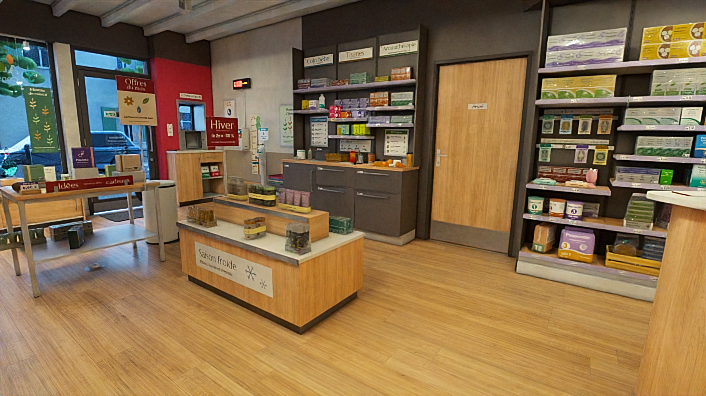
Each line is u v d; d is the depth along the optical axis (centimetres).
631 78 270.1
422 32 354.2
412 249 367.4
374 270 307.1
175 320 216.6
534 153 316.5
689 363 126.8
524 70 322.1
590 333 209.7
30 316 214.7
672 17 250.1
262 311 223.3
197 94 584.3
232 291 235.5
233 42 554.4
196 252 256.8
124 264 307.4
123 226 335.2
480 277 295.2
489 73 340.7
